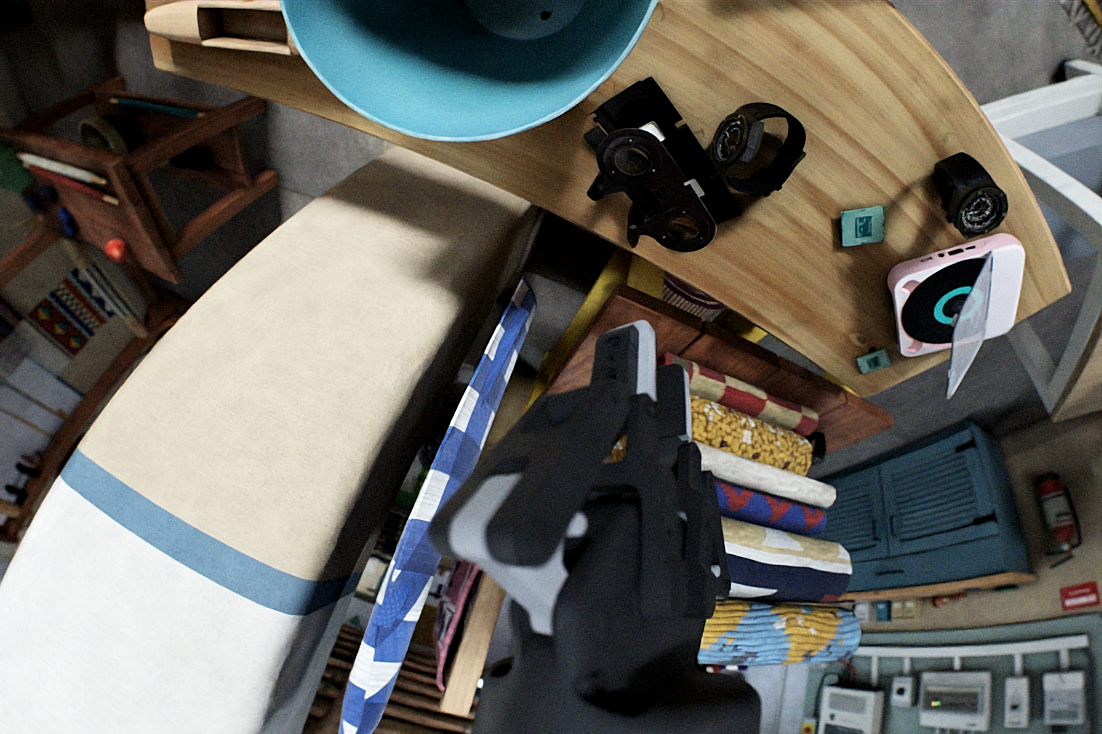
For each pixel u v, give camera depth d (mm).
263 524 242
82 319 1190
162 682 139
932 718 753
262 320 333
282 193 1016
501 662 82
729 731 50
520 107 181
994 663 705
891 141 191
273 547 235
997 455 1103
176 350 281
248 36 198
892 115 176
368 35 155
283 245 390
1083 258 491
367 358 354
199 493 231
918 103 162
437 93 187
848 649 304
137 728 107
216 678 161
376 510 406
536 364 1530
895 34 133
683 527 115
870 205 237
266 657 191
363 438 316
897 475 1361
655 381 126
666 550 86
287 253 386
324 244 411
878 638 1257
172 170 822
